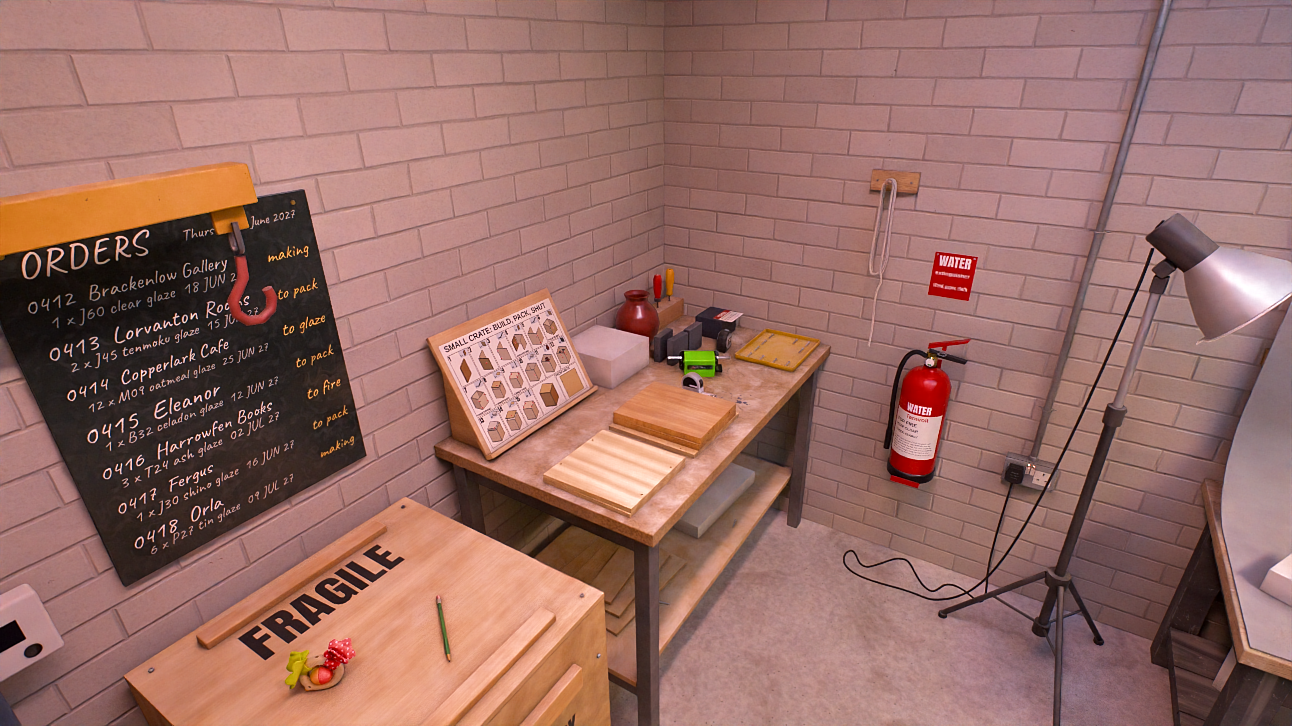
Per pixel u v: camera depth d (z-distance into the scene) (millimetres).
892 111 1932
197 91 1105
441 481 1801
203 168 973
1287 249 1582
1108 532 2049
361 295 1459
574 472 1578
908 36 1840
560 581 1378
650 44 2166
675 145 2351
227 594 1350
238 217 1032
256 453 1318
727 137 2235
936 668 2012
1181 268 1442
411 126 1470
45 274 978
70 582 1109
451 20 1496
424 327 1630
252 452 1311
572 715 1354
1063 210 1797
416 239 1550
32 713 1105
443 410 1747
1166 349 1789
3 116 914
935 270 2032
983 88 1791
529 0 1680
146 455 1149
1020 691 1937
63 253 991
